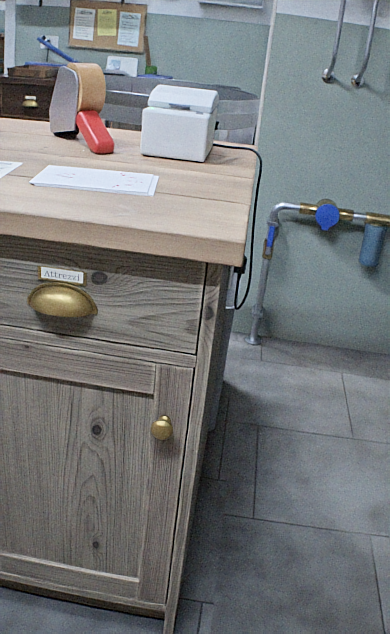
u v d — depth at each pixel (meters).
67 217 0.740
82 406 0.906
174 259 0.773
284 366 2.146
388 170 2.003
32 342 0.861
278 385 2.026
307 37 1.847
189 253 0.739
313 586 1.276
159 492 0.955
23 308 0.833
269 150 2.026
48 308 0.798
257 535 1.403
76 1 3.482
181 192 0.900
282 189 2.081
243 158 1.196
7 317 0.843
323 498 1.541
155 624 1.151
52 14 3.542
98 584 1.081
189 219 0.780
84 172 0.942
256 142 2.224
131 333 0.829
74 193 0.839
